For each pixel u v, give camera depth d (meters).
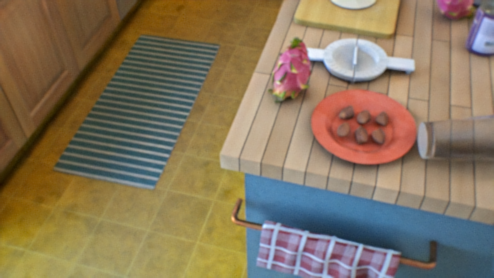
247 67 2.524
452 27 1.189
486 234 0.910
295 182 0.923
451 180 0.874
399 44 1.146
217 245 1.822
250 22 2.797
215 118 2.276
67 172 2.065
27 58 1.968
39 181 2.041
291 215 1.039
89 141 2.182
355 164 0.903
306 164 0.905
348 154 0.898
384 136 0.921
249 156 0.920
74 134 2.221
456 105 1.004
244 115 0.995
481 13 1.056
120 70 2.517
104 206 1.950
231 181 2.024
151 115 2.288
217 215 1.912
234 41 2.677
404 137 0.925
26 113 2.026
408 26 1.195
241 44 2.658
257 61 2.556
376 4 1.232
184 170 2.068
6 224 1.900
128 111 2.309
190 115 2.292
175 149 2.149
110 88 2.423
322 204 0.982
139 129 2.228
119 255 1.801
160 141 2.175
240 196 1.972
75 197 1.982
